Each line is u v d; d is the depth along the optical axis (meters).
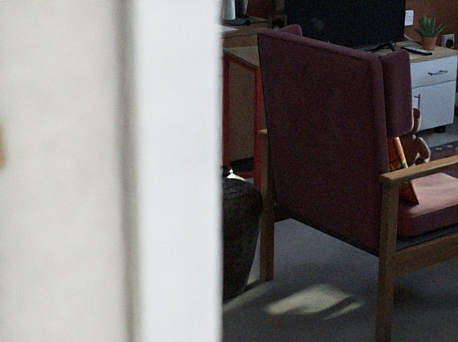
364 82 3.552
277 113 4.012
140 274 0.581
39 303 0.562
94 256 0.576
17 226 0.543
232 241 4.035
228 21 5.459
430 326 3.962
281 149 4.060
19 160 0.534
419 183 4.190
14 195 0.537
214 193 0.605
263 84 4.048
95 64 0.547
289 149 4.019
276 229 4.899
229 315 4.044
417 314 4.058
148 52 0.546
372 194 3.710
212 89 0.584
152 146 0.562
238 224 4.011
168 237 0.585
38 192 0.545
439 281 4.351
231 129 5.354
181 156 0.578
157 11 0.544
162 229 0.580
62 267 0.565
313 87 3.777
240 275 4.141
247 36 5.271
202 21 0.567
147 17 0.540
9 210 0.538
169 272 0.591
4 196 0.534
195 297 0.611
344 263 4.525
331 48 3.660
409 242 3.868
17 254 0.547
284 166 4.083
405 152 4.268
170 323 0.601
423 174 3.711
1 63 0.515
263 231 4.288
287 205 4.166
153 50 0.547
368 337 3.876
